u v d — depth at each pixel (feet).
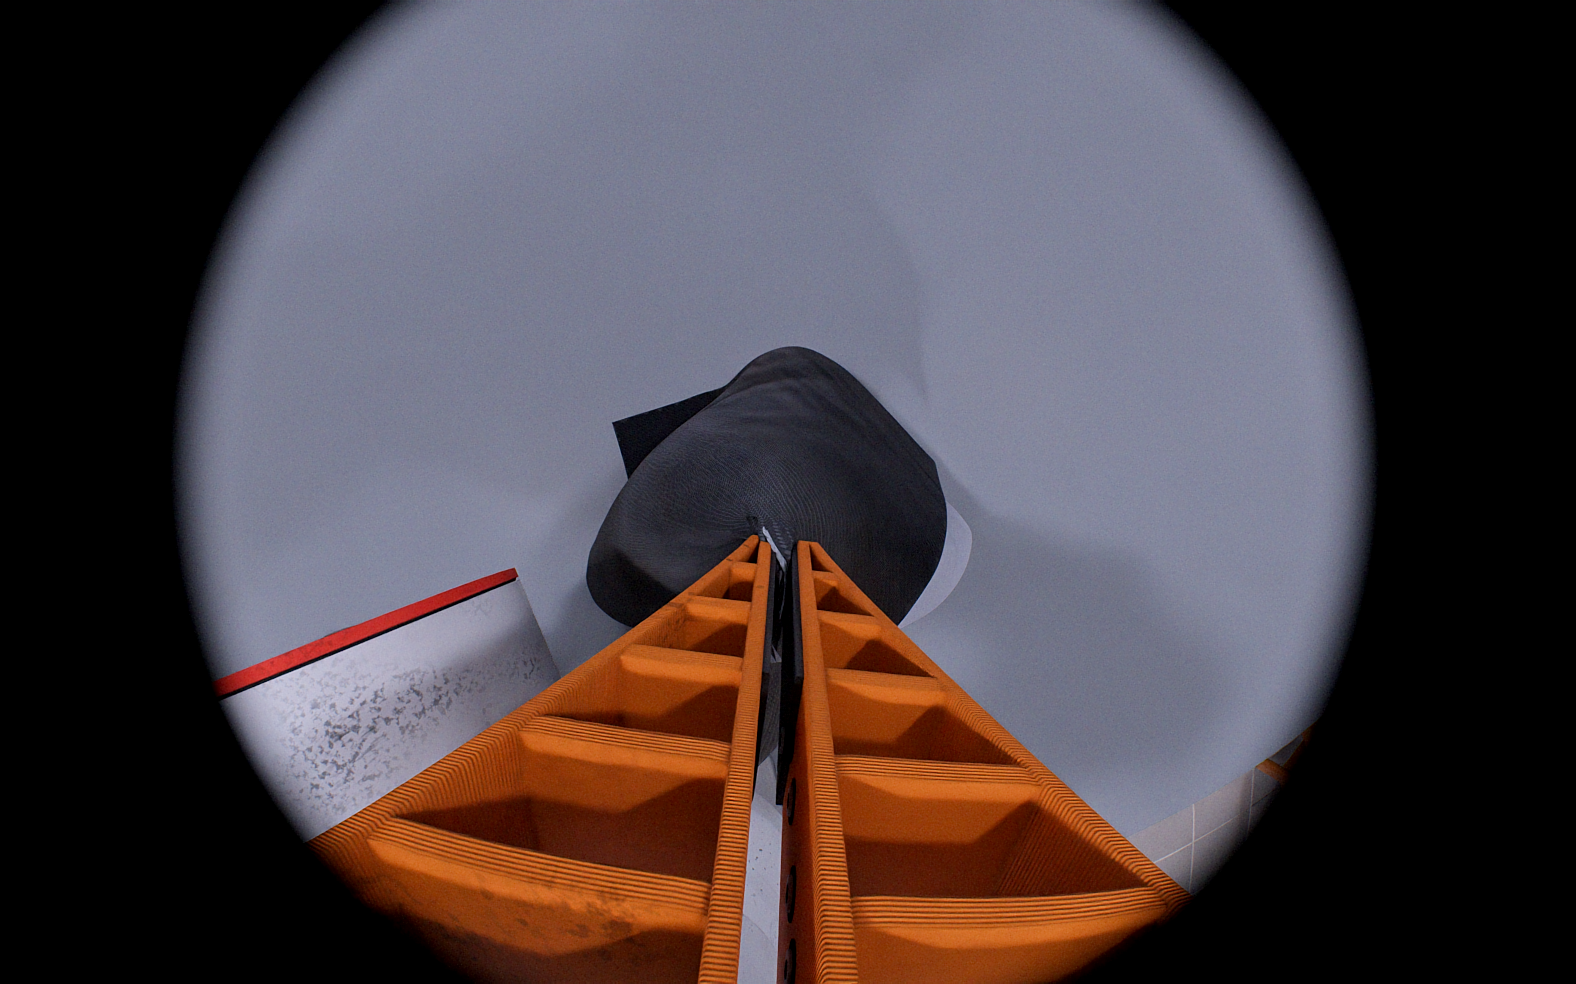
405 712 0.317
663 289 1.005
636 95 1.019
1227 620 1.028
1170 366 1.044
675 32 1.029
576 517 0.981
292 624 0.946
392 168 0.992
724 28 1.034
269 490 0.955
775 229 1.019
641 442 0.986
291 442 0.961
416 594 0.962
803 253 1.020
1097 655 1.012
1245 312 1.059
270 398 0.963
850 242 1.024
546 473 0.982
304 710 0.276
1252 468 1.044
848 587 0.270
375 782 0.289
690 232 1.012
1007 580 1.010
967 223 1.036
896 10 1.052
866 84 1.041
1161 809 1.005
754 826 0.833
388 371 0.976
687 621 0.237
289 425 0.963
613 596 0.720
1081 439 1.028
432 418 0.977
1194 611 1.025
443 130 1.000
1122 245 1.050
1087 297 1.041
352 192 0.987
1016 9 1.066
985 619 1.005
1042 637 1.009
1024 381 1.028
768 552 0.305
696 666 0.190
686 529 0.403
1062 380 1.031
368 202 0.987
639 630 0.206
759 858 0.786
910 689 0.190
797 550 0.320
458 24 1.011
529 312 0.993
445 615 0.366
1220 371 1.049
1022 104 1.054
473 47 1.010
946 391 1.020
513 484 0.979
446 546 0.968
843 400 0.752
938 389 1.020
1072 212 1.048
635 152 1.014
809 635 0.218
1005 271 1.036
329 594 0.953
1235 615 1.029
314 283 0.976
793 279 1.017
